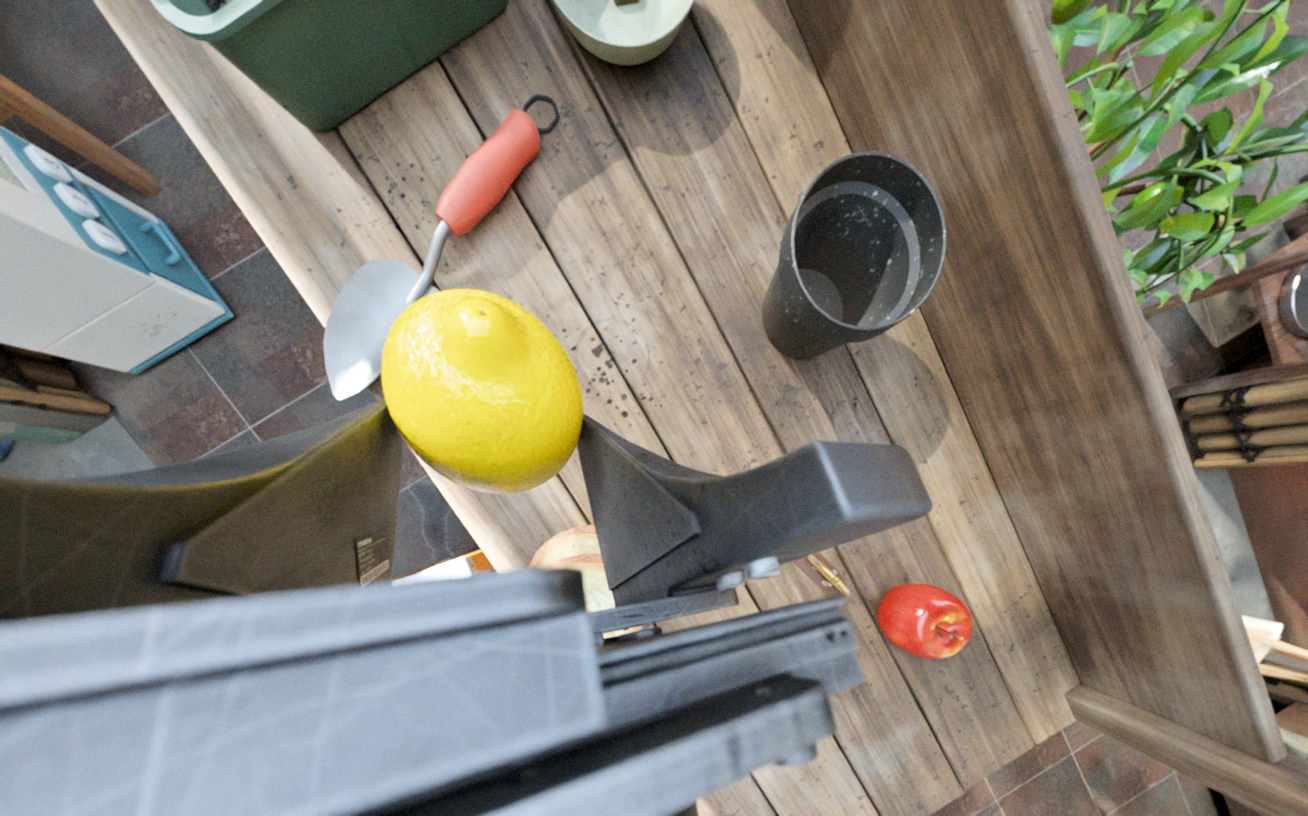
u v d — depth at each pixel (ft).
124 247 2.632
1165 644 1.043
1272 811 0.963
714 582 0.272
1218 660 0.950
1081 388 0.894
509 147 0.923
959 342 1.094
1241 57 1.113
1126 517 0.958
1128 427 0.856
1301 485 4.645
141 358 3.216
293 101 0.858
